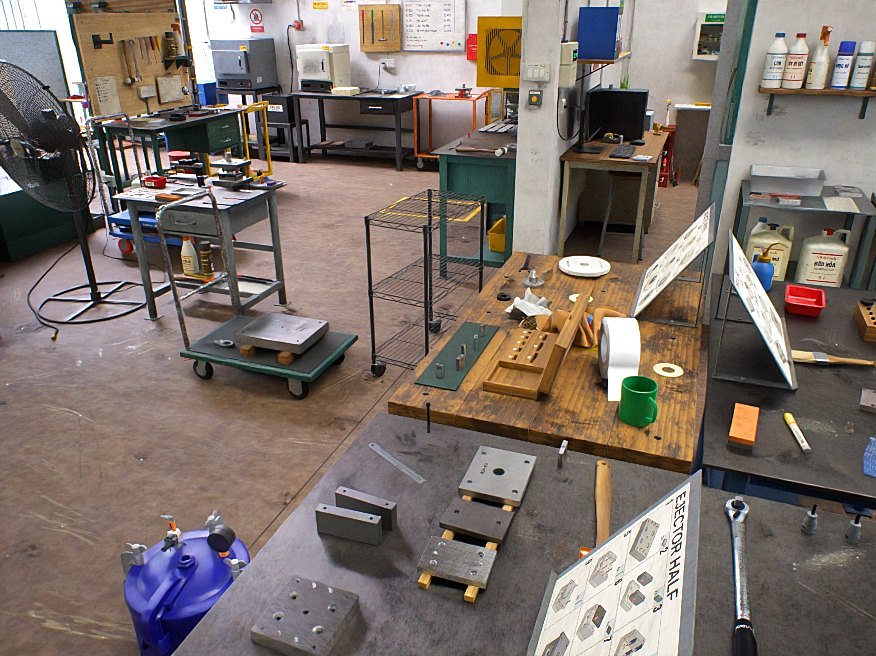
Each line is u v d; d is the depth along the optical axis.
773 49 3.247
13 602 2.160
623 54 5.044
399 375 3.473
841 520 1.300
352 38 8.052
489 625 1.061
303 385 3.220
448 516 1.253
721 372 1.785
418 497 1.339
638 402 1.530
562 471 1.410
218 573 1.731
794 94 3.384
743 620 1.056
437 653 1.016
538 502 1.323
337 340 3.457
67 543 2.397
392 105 7.519
